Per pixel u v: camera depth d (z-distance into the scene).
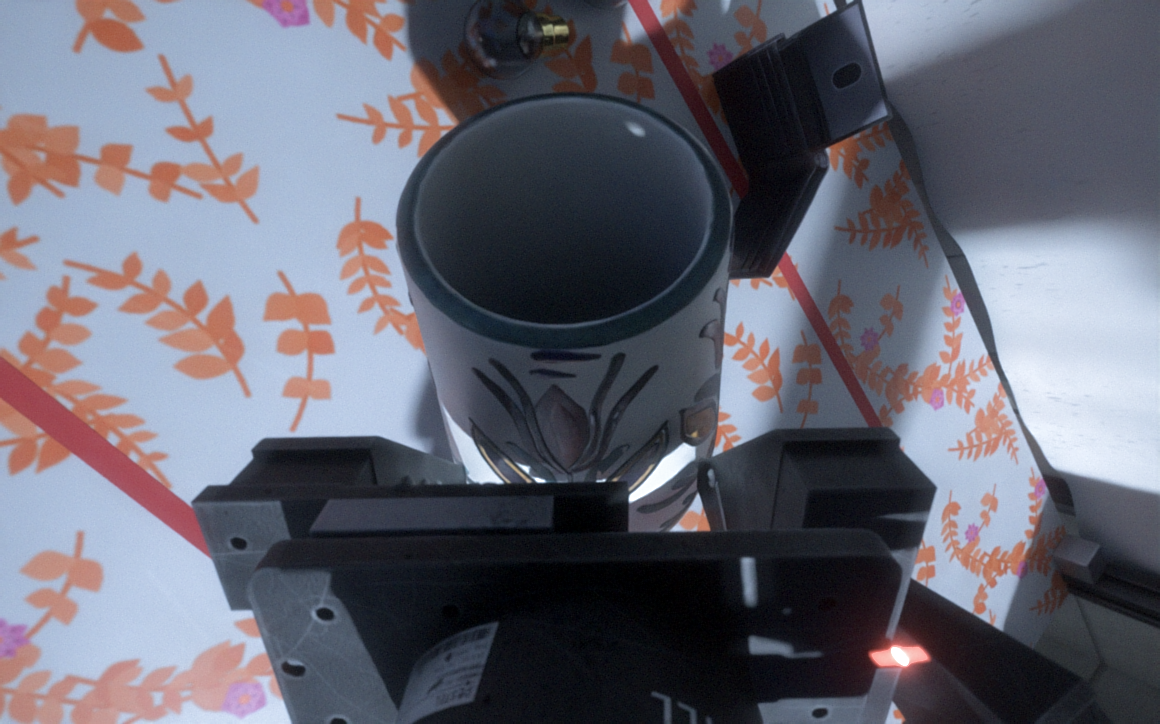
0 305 0.273
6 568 0.283
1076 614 0.933
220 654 0.327
